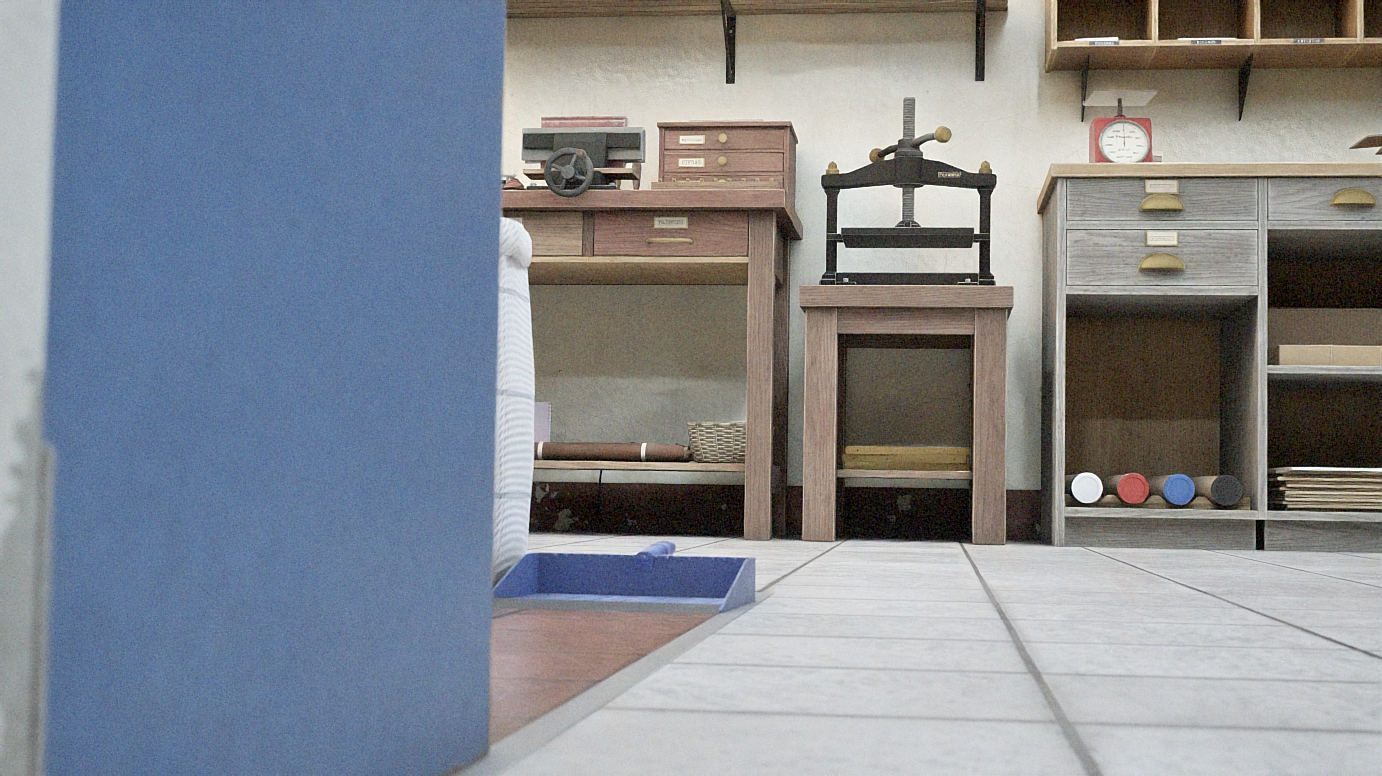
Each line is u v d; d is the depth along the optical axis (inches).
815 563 125.97
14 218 15.98
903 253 201.00
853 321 179.87
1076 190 175.66
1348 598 93.06
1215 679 51.04
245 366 21.99
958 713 42.30
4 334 15.83
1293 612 81.12
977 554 149.34
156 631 19.52
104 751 18.30
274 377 22.96
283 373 23.28
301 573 24.02
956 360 199.67
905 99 189.09
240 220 21.78
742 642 60.73
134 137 18.85
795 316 202.10
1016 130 200.20
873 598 86.54
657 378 203.62
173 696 19.97
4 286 15.82
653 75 205.51
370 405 26.91
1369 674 53.16
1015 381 198.77
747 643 60.38
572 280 198.86
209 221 20.84
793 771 33.22
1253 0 187.46
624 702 43.37
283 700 23.39
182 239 20.09
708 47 204.90
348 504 25.94
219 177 21.12
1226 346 191.49
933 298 177.64
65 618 17.45
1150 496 177.64
